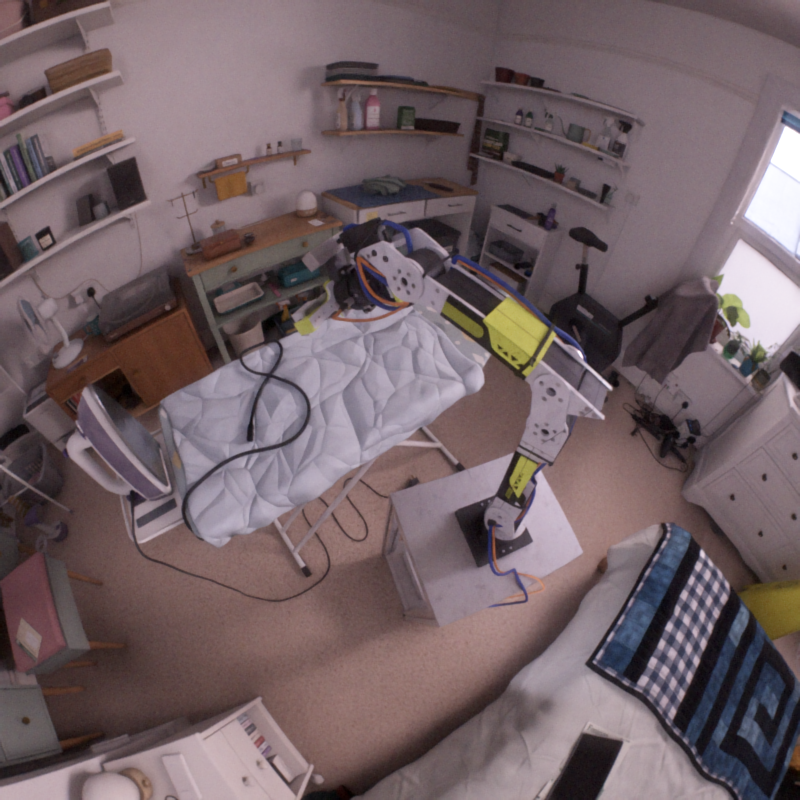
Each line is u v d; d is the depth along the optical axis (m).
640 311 1.468
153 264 1.362
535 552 0.623
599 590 0.905
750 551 1.015
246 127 1.156
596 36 0.833
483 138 2.004
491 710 0.672
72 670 0.648
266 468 0.575
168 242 1.343
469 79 1.536
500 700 0.700
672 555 0.731
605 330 1.714
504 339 0.318
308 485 0.567
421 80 1.322
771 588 0.721
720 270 1.202
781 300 0.895
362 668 0.964
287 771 0.576
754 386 1.142
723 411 1.415
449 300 0.337
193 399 0.663
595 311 1.718
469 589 0.575
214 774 0.331
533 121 1.595
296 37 0.880
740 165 0.701
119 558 1.084
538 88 1.258
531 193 1.998
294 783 0.532
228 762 0.398
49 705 0.470
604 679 0.522
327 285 0.453
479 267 0.361
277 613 1.078
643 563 0.821
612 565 0.987
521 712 0.576
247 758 0.465
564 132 1.435
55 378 0.990
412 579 1.067
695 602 0.605
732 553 1.146
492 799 0.336
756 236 0.873
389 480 1.507
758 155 0.583
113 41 0.425
